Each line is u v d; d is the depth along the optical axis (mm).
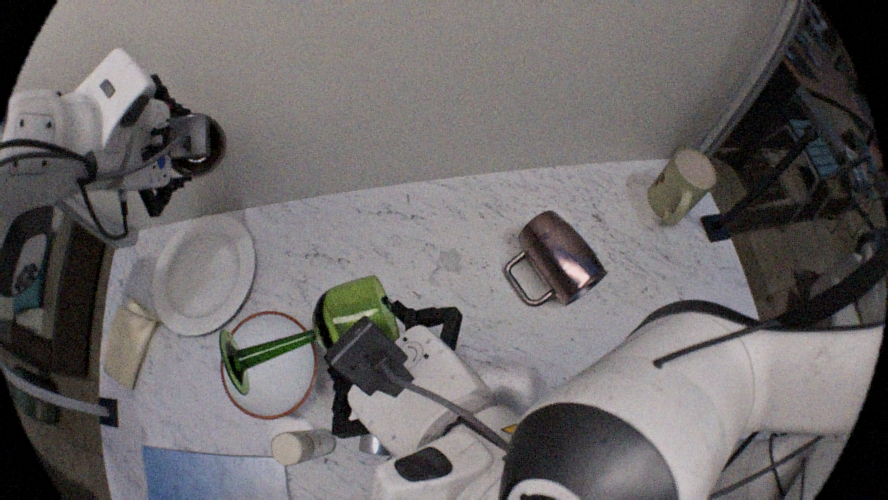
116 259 642
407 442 248
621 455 101
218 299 595
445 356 290
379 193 691
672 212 623
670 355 136
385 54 432
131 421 495
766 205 1596
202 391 531
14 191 110
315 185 660
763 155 1760
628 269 617
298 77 438
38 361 867
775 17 335
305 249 644
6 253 119
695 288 596
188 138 299
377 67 449
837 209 1595
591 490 100
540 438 125
